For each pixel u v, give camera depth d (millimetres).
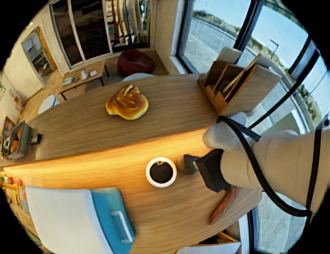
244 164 100
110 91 406
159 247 272
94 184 373
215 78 407
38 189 121
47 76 2130
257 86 249
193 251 301
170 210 362
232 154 125
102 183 382
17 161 169
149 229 315
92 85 1829
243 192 398
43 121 314
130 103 325
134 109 325
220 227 320
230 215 347
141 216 341
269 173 63
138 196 379
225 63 334
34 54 1675
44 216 86
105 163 422
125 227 204
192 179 426
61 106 359
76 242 88
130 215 337
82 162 407
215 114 395
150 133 340
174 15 985
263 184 59
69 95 1696
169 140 496
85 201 152
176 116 375
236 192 372
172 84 445
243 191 400
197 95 429
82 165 401
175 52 1585
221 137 130
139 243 275
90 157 423
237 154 116
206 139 135
